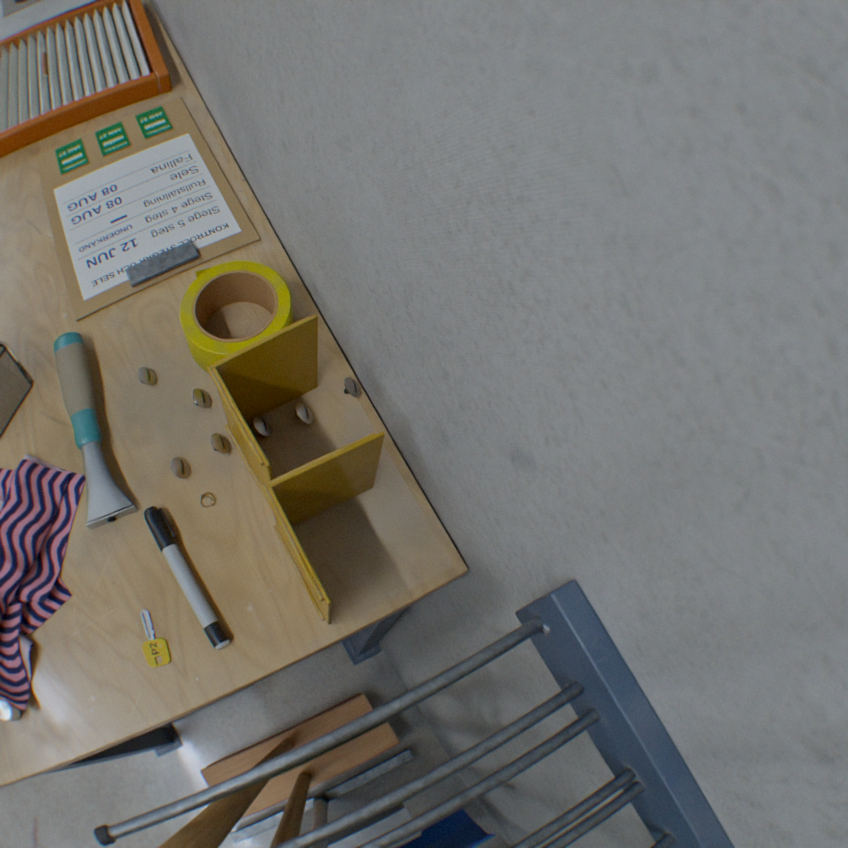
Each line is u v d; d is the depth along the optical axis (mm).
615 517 313
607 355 267
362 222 446
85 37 798
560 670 411
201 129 730
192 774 1173
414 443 551
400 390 525
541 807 736
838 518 181
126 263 625
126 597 495
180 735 1206
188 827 311
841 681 199
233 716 1247
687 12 149
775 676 237
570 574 386
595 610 374
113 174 675
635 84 183
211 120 740
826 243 148
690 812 325
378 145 370
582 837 627
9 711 411
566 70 207
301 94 444
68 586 488
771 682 241
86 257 621
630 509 298
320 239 549
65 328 587
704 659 285
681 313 216
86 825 1061
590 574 362
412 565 550
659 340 233
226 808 399
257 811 1077
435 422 485
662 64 169
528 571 444
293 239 627
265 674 491
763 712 253
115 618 485
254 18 462
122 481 536
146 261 621
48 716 435
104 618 483
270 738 1222
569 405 310
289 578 528
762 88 142
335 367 617
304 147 487
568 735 372
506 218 289
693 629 285
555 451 342
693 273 202
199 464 556
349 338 593
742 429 211
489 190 290
